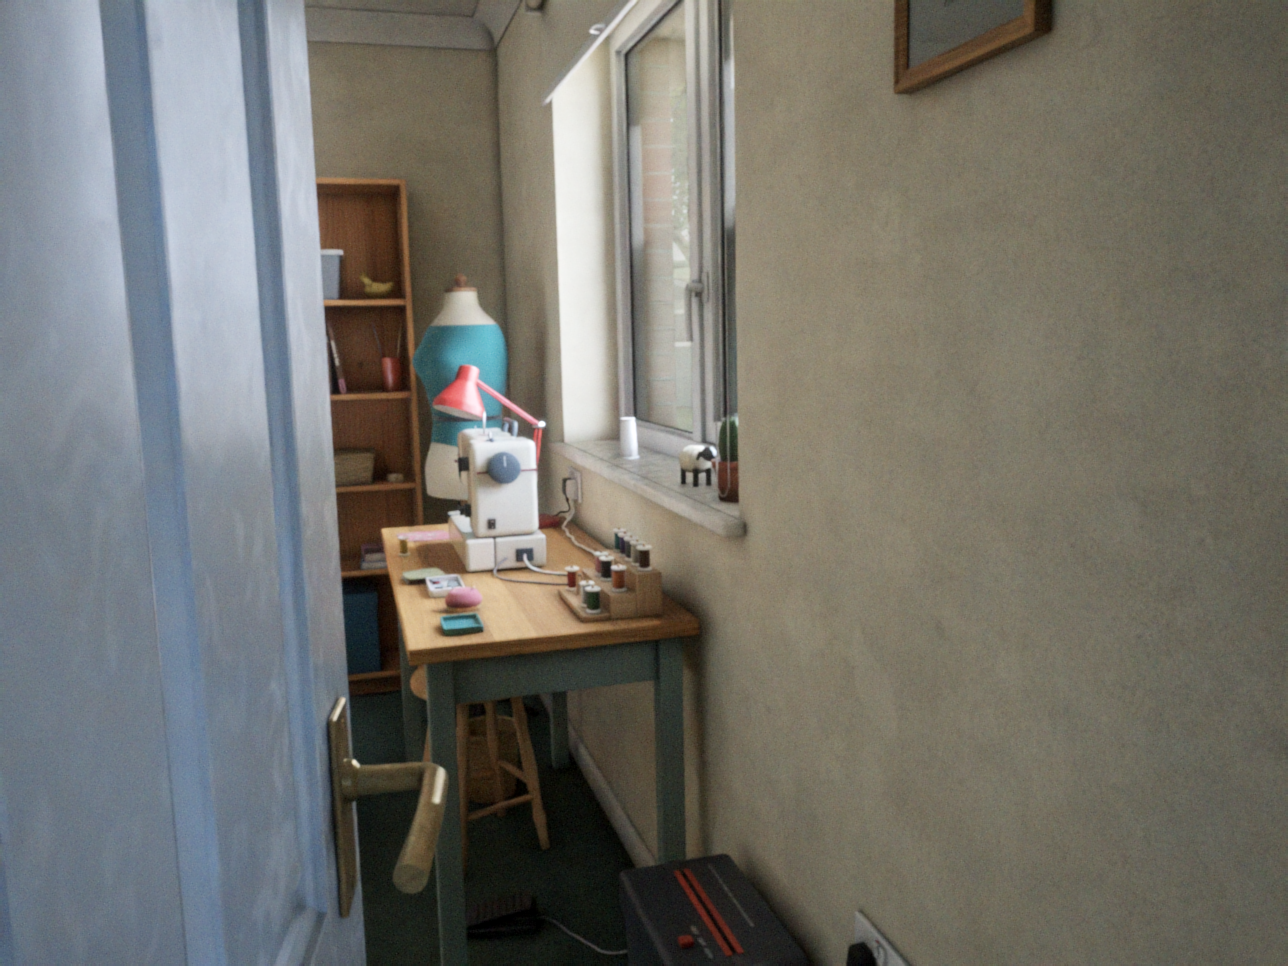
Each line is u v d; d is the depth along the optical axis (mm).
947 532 1121
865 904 1362
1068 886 962
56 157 261
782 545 1553
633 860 2494
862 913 1368
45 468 248
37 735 238
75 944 254
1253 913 761
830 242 1343
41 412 247
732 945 1520
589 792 2886
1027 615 996
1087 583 912
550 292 3116
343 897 594
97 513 277
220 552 398
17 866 227
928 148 1111
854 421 1310
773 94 1486
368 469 3645
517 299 3692
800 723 1529
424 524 3968
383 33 3700
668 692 1922
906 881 1254
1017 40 938
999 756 1054
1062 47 901
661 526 2152
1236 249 739
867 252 1252
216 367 403
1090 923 936
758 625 1665
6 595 227
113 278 295
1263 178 714
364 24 3666
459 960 1873
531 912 2253
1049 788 980
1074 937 958
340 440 3811
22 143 243
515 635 1816
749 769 1744
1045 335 946
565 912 2286
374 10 3610
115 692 285
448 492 3139
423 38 3743
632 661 1909
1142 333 832
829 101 1322
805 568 1479
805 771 1522
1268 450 724
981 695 1078
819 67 1343
